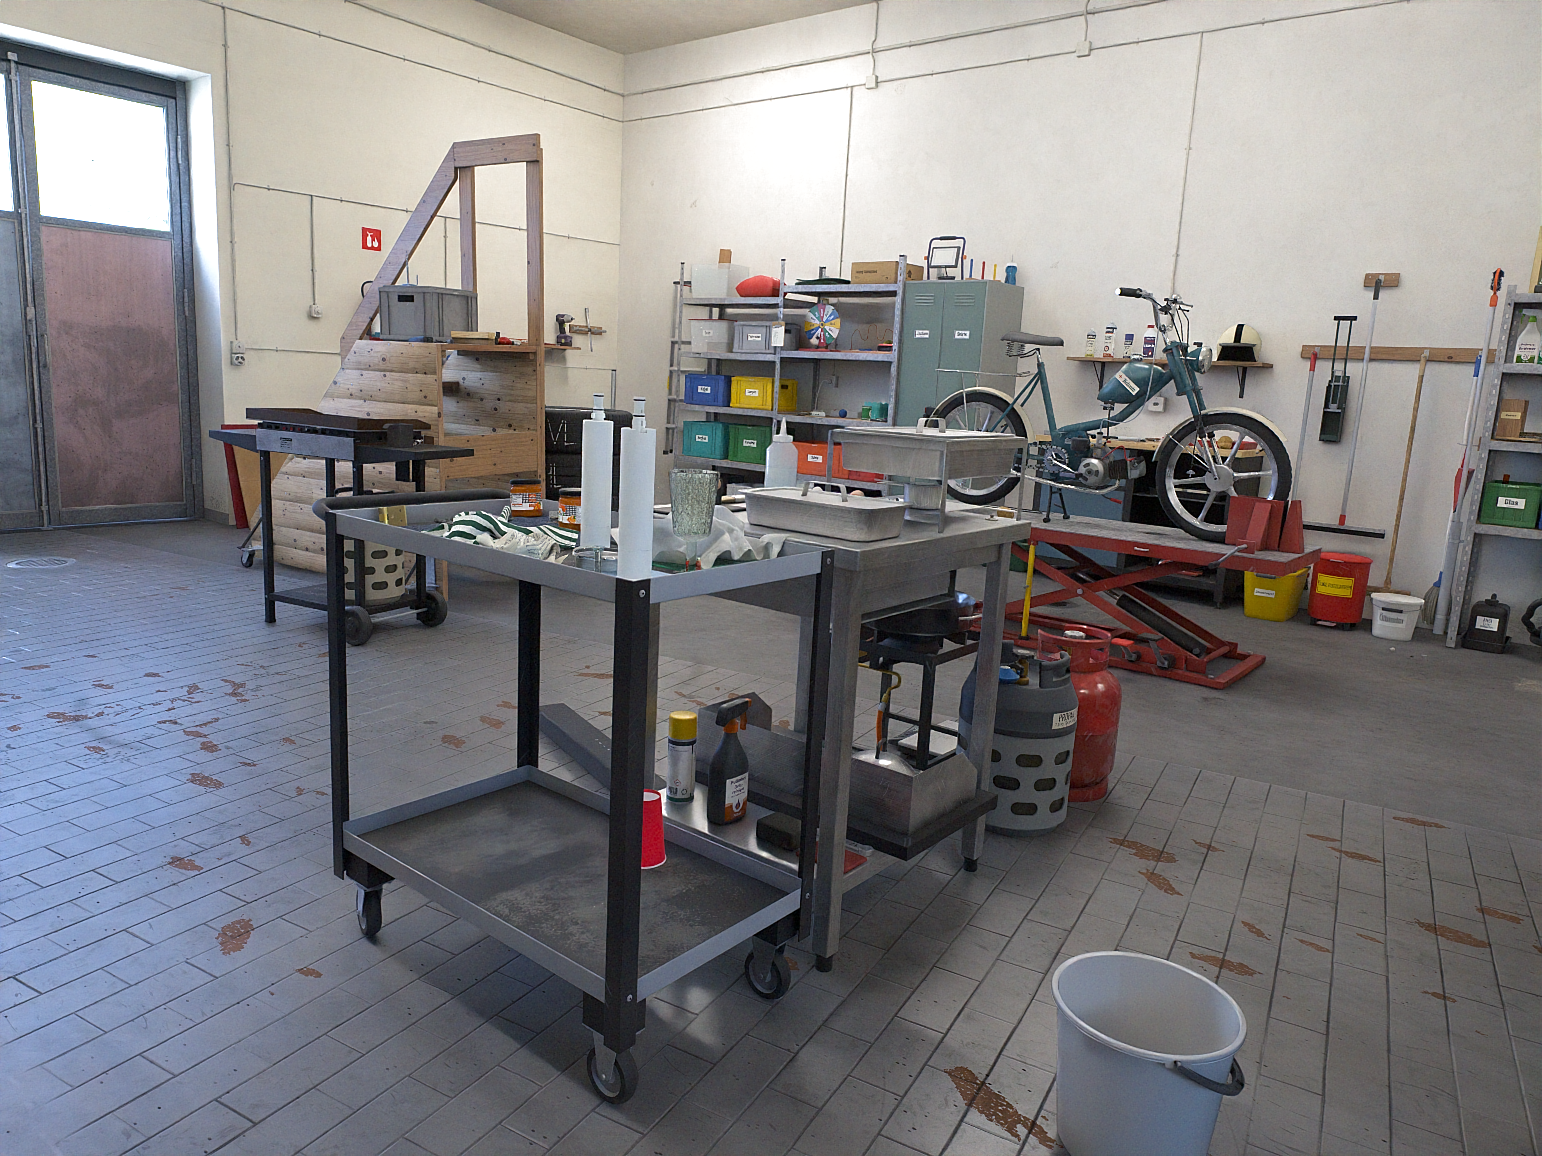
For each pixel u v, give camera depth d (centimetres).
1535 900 253.6
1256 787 318.2
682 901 191.0
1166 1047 170.6
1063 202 664.7
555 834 215.5
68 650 394.8
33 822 253.1
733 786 226.0
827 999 197.8
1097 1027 173.2
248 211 673.1
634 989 158.7
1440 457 552.6
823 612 182.3
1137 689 417.8
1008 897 241.2
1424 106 540.7
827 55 762.5
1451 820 300.5
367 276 741.8
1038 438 639.6
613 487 574.2
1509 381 530.6
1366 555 579.1
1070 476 463.1
